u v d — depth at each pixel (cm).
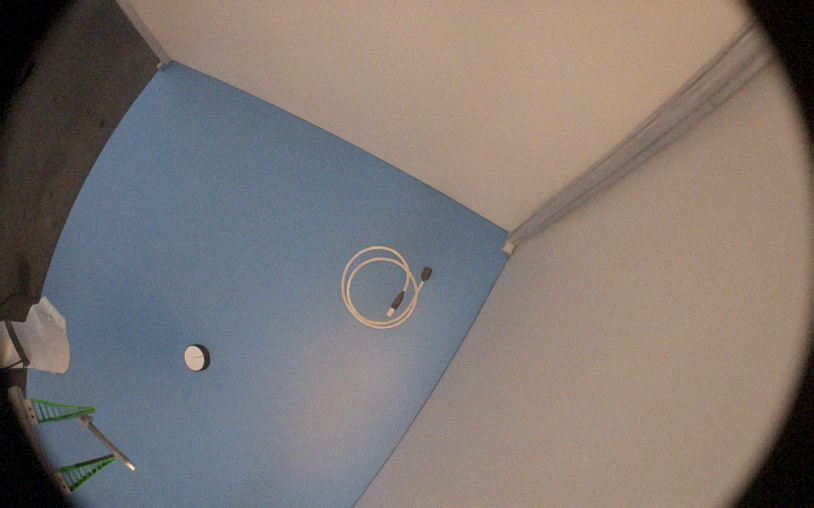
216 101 65.6
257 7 34.6
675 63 15.5
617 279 20.4
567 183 37.2
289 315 57.3
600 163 29.4
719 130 13.5
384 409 54.6
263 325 56.8
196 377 54.4
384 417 54.3
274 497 50.2
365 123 52.6
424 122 43.3
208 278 58.1
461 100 35.0
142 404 52.4
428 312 57.9
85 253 58.2
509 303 43.5
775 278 6.8
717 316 9.7
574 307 24.8
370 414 54.3
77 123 144.5
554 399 19.7
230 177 62.0
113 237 59.2
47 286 56.0
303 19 33.9
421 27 27.5
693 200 14.8
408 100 40.4
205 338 56.0
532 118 31.1
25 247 127.1
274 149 63.2
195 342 55.7
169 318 56.4
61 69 158.1
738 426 5.7
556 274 32.7
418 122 44.1
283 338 56.5
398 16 27.4
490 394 31.0
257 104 65.3
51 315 53.4
